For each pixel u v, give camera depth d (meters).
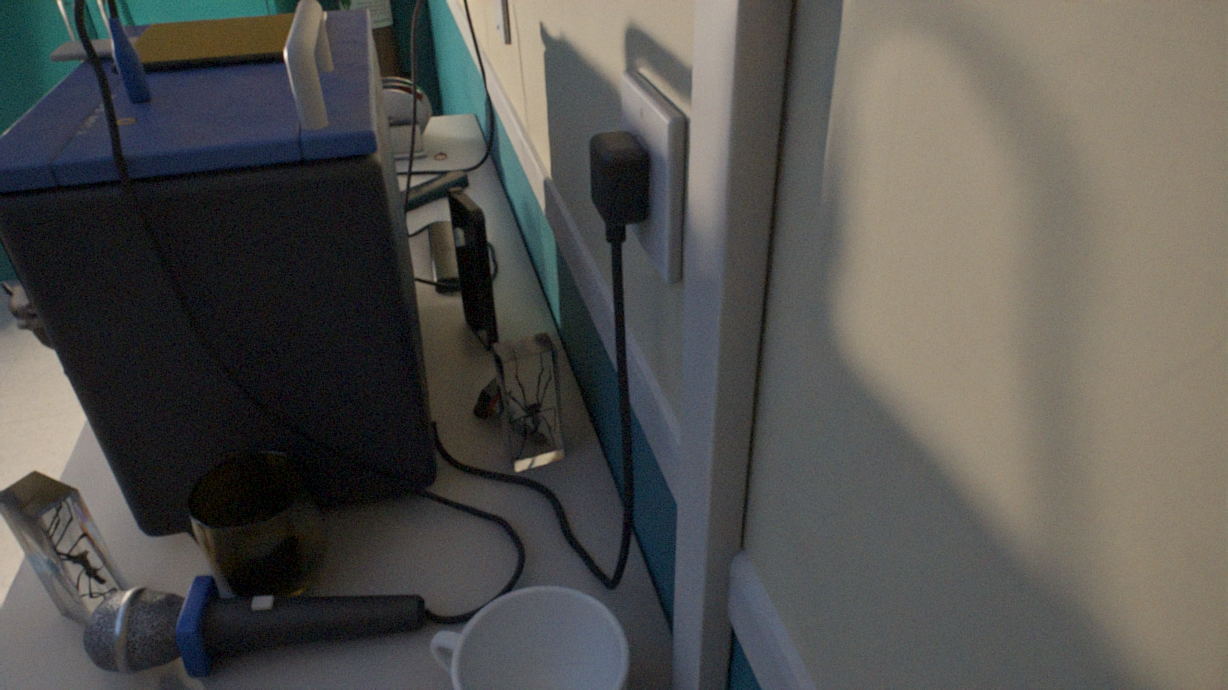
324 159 0.495
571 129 0.630
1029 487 0.181
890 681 0.259
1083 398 0.161
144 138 0.484
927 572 0.228
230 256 0.506
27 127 0.506
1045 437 0.174
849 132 0.232
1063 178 0.158
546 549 0.609
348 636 0.535
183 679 0.524
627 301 0.535
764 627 0.351
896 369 0.227
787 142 0.271
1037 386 0.174
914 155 0.203
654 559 0.577
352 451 0.606
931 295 0.206
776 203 0.287
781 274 0.292
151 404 0.546
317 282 0.529
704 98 0.283
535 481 0.660
